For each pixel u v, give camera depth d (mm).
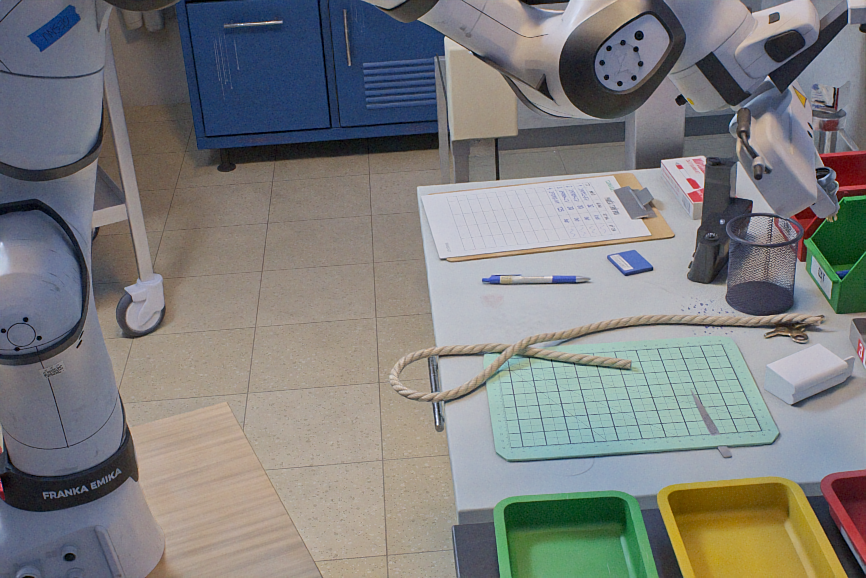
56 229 1121
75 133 1071
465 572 1176
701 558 1170
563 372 1493
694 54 1108
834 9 1114
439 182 3917
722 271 1694
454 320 1619
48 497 1207
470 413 1436
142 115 4565
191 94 3897
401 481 2617
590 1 1083
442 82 2436
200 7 3755
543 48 1121
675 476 1317
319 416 2839
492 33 1169
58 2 1016
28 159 1061
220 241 3639
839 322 1565
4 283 1042
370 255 3512
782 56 1102
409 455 2694
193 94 3897
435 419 1632
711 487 1211
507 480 1326
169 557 1308
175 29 4528
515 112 2092
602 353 1525
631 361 1492
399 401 2874
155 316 3185
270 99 3901
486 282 1703
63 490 1206
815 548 1143
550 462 1349
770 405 1419
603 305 1632
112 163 4189
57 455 1193
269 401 2903
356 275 3414
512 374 1495
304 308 3272
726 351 1514
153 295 3145
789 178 1089
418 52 3860
